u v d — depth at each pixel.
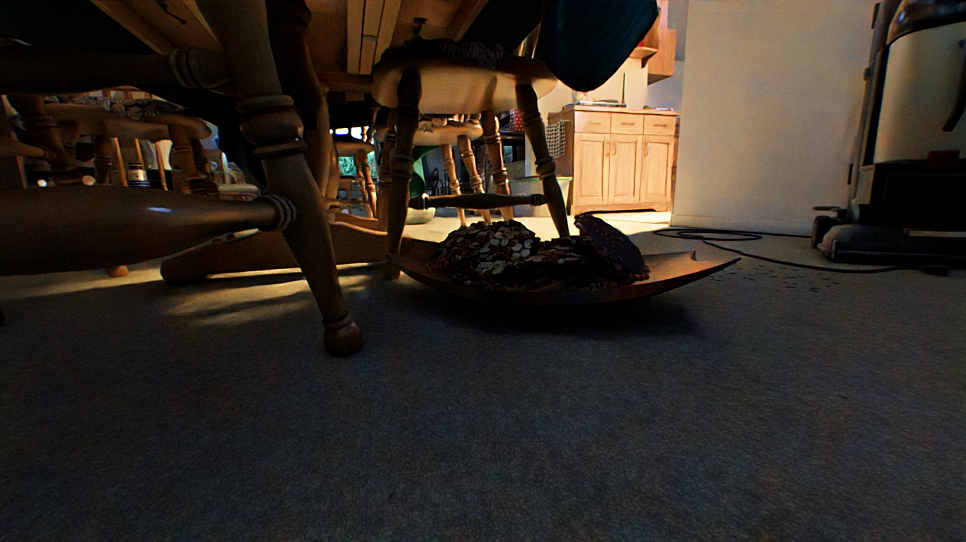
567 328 0.482
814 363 0.367
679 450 0.248
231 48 0.302
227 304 0.638
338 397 0.327
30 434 0.282
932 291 0.609
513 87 0.904
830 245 0.882
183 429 0.285
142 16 1.161
